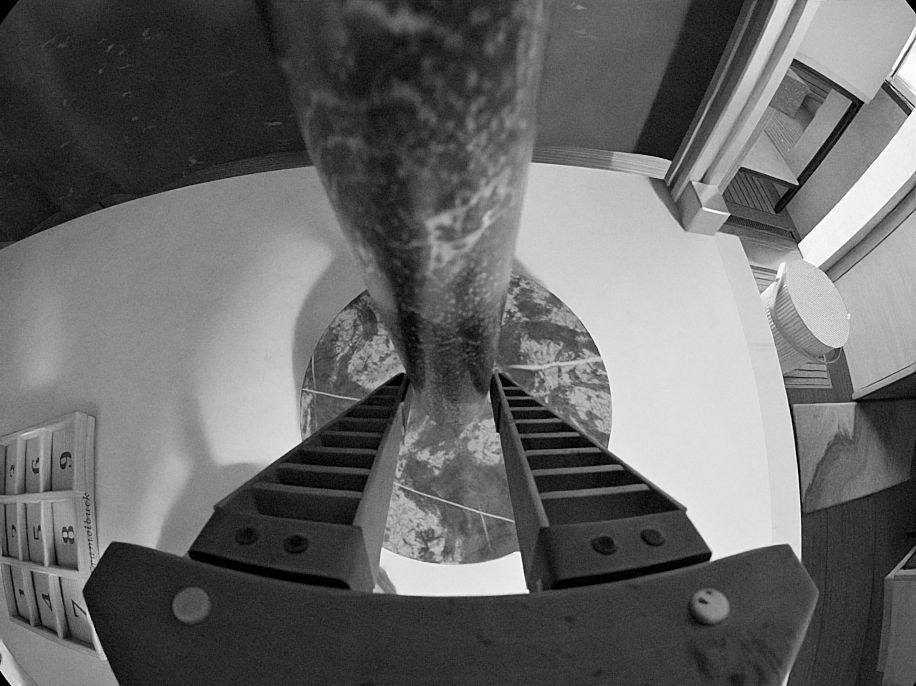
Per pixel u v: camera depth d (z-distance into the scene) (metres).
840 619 0.637
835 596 0.685
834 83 0.661
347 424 0.102
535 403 0.119
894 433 0.893
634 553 0.054
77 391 0.186
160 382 0.189
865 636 0.562
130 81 0.163
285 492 0.069
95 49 0.121
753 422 0.174
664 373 0.188
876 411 0.944
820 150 0.972
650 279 0.212
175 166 0.256
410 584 0.149
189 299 0.213
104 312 0.213
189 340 0.200
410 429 0.159
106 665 0.107
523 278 0.189
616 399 0.183
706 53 0.166
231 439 0.176
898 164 0.588
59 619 0.101
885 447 0.876
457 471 0.151
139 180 0.251
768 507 0.154
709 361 0.190
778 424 0.175
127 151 0.217
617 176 0.250
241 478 0.168
